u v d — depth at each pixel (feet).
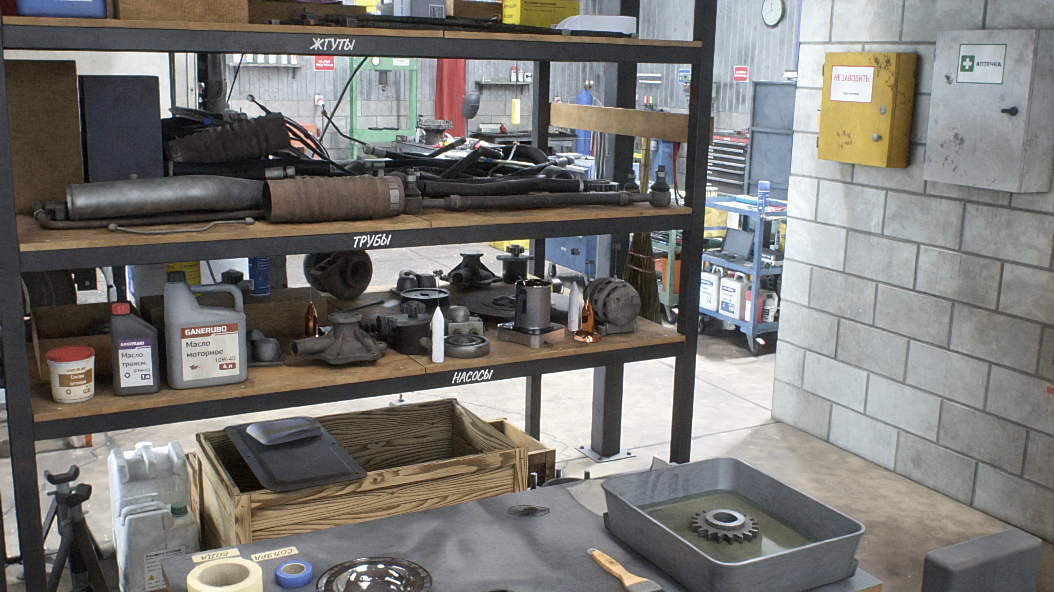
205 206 8.720
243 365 8.877
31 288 16.147
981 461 13.209
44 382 8.773
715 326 22.630
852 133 14.186
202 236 8.313
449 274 12.942
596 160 13.279
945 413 13.647
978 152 12.182
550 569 5.599
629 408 17.056
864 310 14.782
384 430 11.860
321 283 12.255
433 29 9.471
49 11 7.587
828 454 15.193
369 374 9.241
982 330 13.032
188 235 8.259
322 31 8.447
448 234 9.346
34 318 9.878
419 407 12.013
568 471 14.343
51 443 14.869
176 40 7.935
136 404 8.327
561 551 5.810
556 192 10.826
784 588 5.315
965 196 13.095
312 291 10.840
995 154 11.978
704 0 10.142
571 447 15.250
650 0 42.927
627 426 16.198
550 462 13.152
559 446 15.279
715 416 16.757
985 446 13.124
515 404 17.123
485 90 44.740
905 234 14.012
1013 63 11.667
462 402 17.159
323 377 9.116
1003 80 11.801
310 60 40.966
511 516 6.248
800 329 15.983
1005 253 12.644
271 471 9.857
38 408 8.123
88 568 9.906
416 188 9.617
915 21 13.562
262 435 10.588
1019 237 12.452
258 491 9.486
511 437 14.033
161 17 7.970
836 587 5.464
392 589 5.336
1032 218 12.274
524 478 10.779
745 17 37.820
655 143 41.100
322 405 16.836
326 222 9.040
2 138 7.504
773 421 16.578
